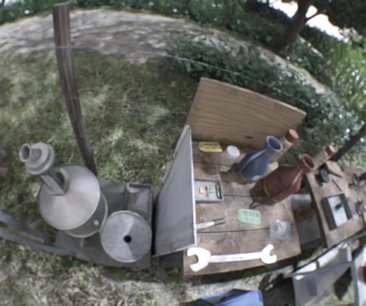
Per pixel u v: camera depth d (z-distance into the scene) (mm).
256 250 519
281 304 986
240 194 656
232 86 561
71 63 604
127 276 939
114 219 655
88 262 953
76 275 858
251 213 610
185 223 493
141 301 883
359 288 412
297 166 566
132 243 663
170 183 821
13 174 1094
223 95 589
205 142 776
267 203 658
